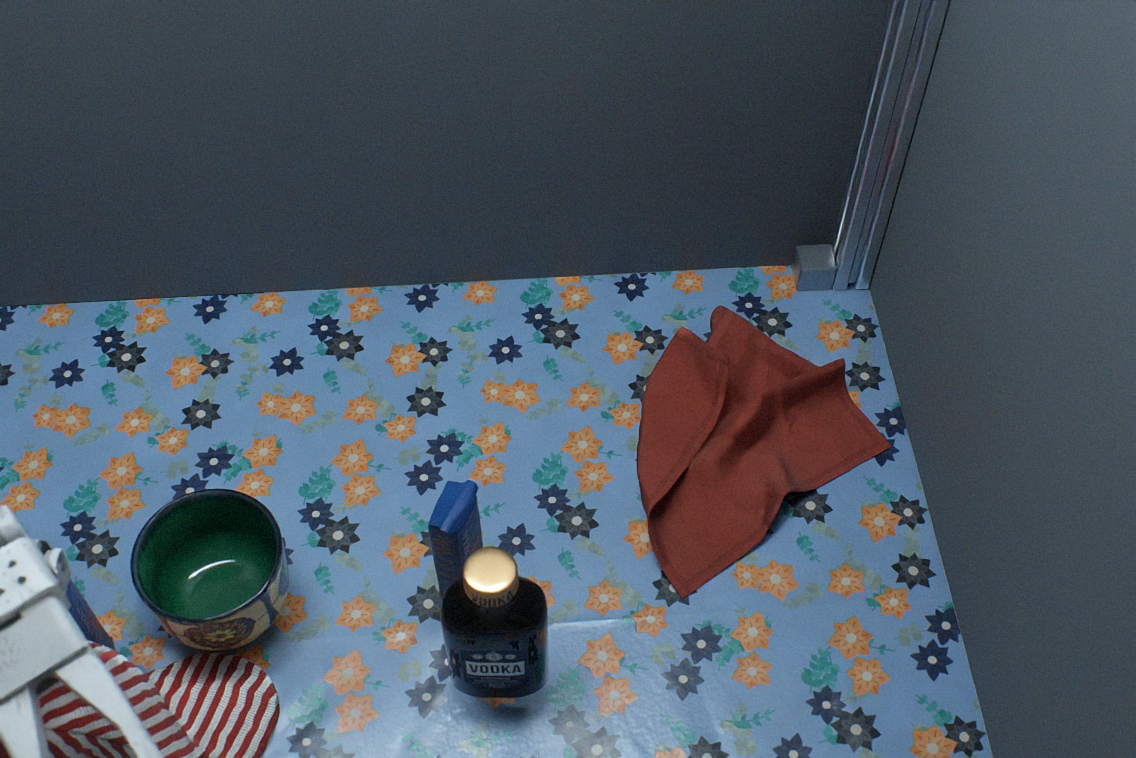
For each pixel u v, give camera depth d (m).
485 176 0.969
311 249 1.017
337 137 0.927
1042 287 0.719
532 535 0.925
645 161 0.970
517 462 0.961
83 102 0.883
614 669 0.866
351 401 0.991
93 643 0.754
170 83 0.876
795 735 0.841
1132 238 0.611
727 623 0.887
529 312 1.044
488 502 0.941
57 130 0.900
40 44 0.842
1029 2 0.713
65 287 1.028
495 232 1.018
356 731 0.838
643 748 0.834
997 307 0.787
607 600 0.896
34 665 0.568
